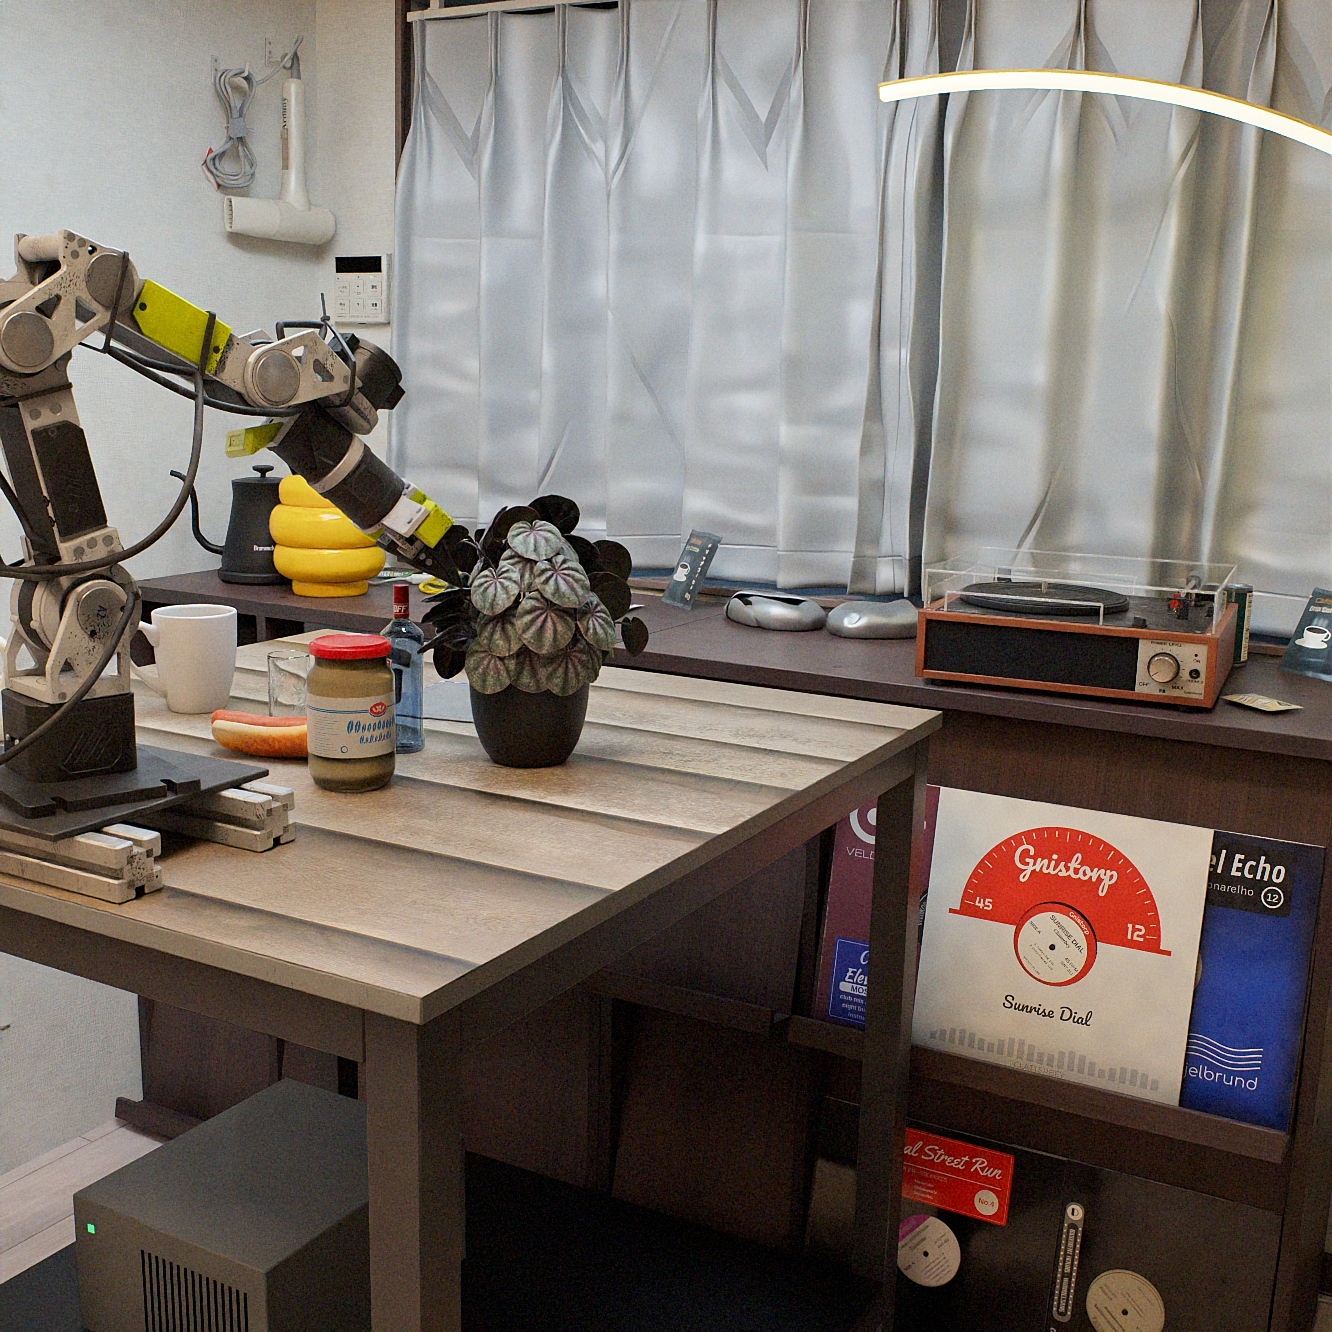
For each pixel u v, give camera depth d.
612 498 2.496
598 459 2.574
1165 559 2.150
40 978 2.402
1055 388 2.149
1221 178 2.054
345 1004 0.943
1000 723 1.825
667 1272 1.771
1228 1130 1.633
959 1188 1.904
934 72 2.167
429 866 1.129
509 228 2.557
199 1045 2.527
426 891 1.077
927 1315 1.919
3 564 1.126
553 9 2.630
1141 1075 1.725
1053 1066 1.772
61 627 1.106
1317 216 1.972
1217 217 2.067
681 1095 2.101
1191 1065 1.708
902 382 2.252
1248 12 2.019
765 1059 2.042
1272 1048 1.668
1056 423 2.166
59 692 1.108
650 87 2.405
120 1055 2.564
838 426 2.345
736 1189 2.058
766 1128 2.040
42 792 1.093
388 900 1.057
